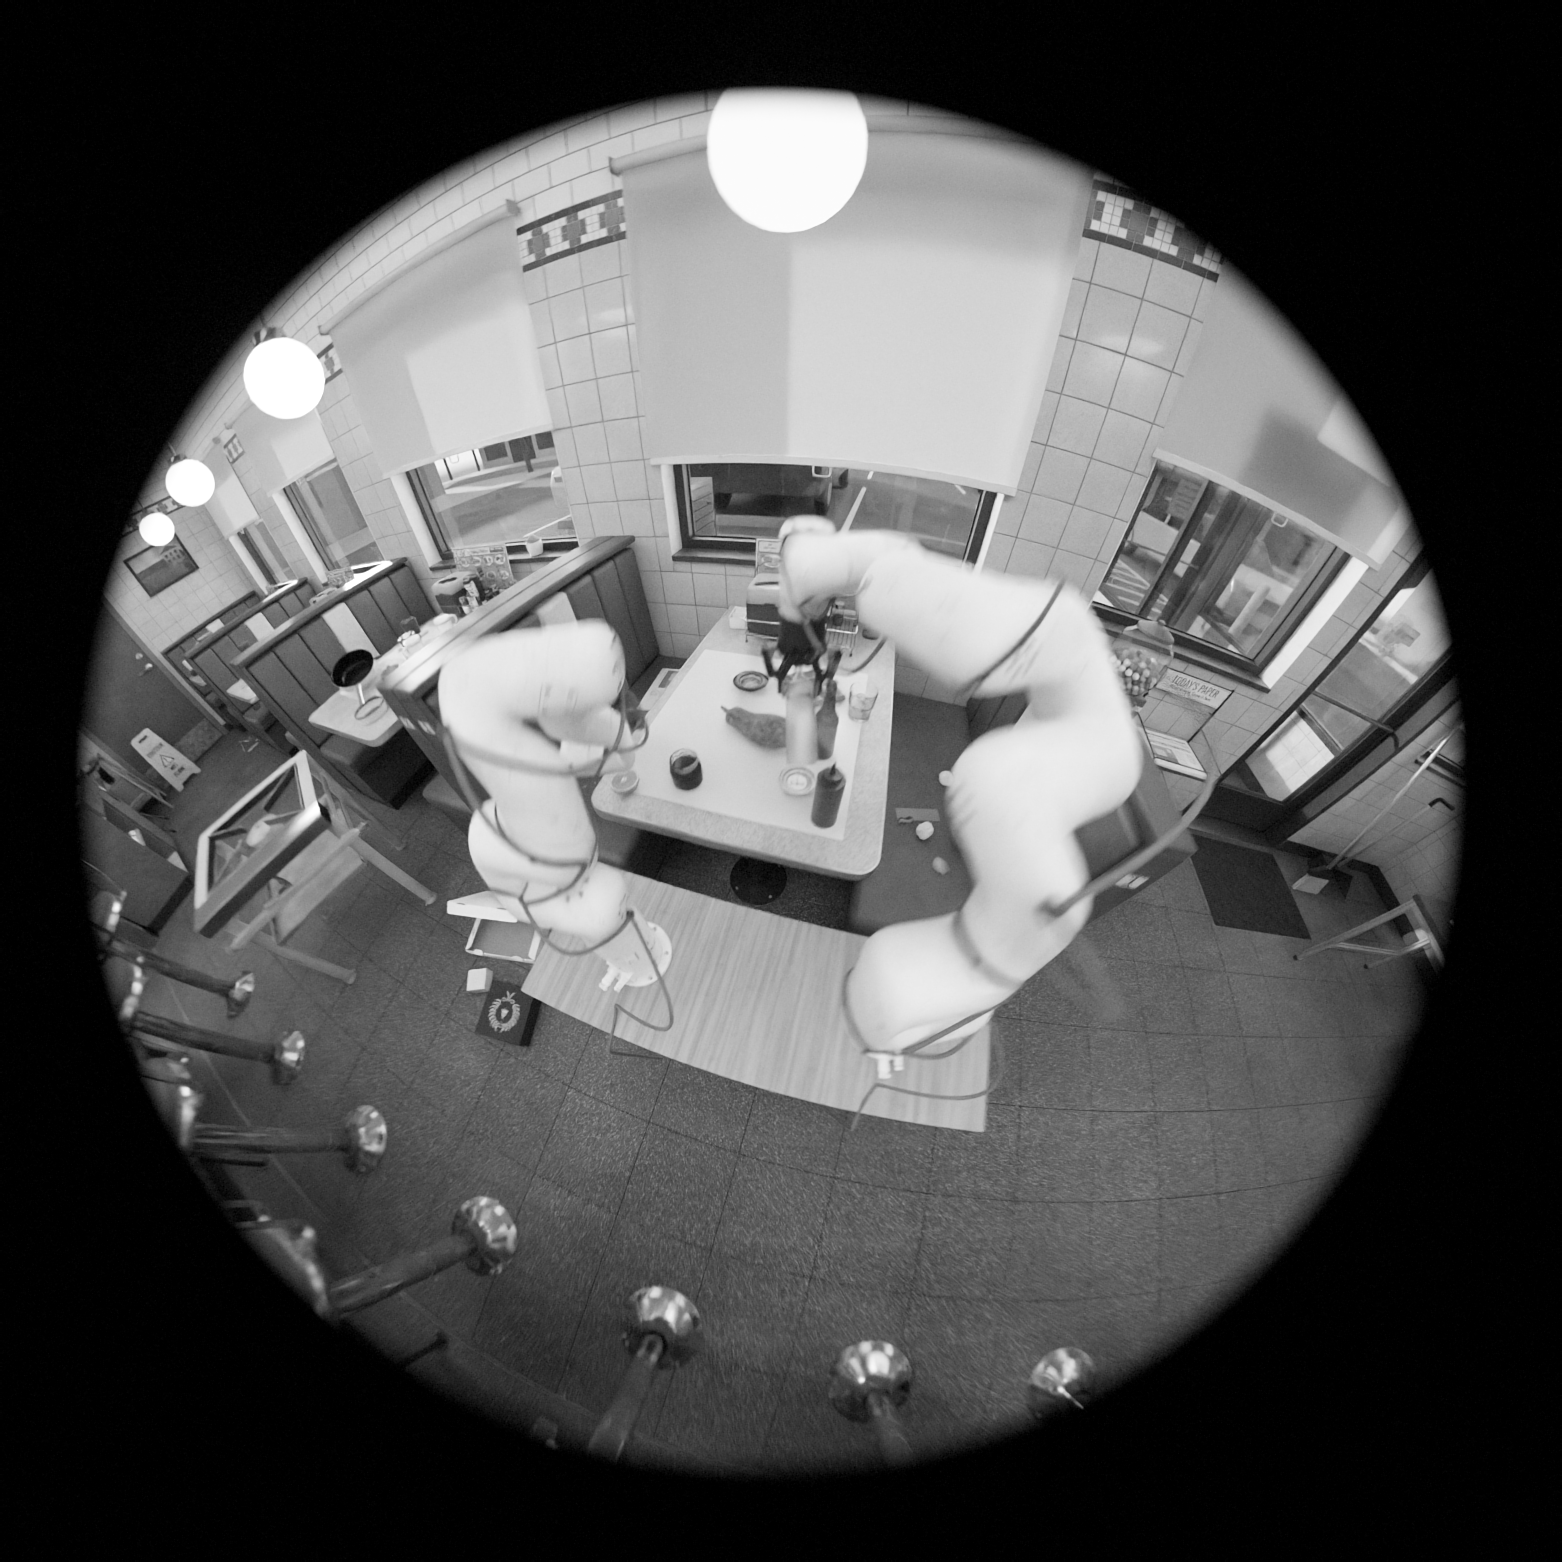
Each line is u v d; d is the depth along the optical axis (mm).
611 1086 1057
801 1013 622
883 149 380
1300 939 1191
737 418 1019
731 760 976
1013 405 790
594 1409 420
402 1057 1014
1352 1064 750
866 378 852
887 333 743
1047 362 673
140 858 973
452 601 1533
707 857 1638
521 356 908
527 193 499
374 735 1069
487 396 1024
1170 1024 1079
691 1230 793
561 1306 607
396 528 1579
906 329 723
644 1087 1064
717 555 1448
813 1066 564
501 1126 930
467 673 288
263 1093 785
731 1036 596
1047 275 511
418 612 1873
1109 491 870
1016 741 218
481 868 389
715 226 586
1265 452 562
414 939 1317
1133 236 366
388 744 1592
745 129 198
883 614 302
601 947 493
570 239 624
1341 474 469
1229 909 1358
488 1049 1087
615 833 1173
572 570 1149
